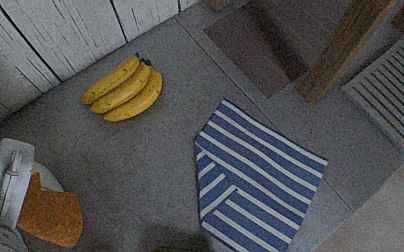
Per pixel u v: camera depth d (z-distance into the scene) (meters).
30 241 0.567
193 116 0.656
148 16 0.710
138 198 0.594
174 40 0.731
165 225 0.574
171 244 0.561
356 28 0.437
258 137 0.633
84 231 0.573
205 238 0.564
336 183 0.596
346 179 0.598
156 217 0.580
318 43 0.718
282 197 0.587
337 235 1.264
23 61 0.582
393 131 0.616
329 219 0.571
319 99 0.653
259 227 0.568
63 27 0.580
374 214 1.291
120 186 0.603
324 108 0.656
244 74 0.692
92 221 0.579
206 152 0.624
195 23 0.749
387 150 0.618
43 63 0.620
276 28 0.736
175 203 0.588
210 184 0.595
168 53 0.718
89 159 0.625
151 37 0.736
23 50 0.562
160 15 0.734
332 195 0.588
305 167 0.603
